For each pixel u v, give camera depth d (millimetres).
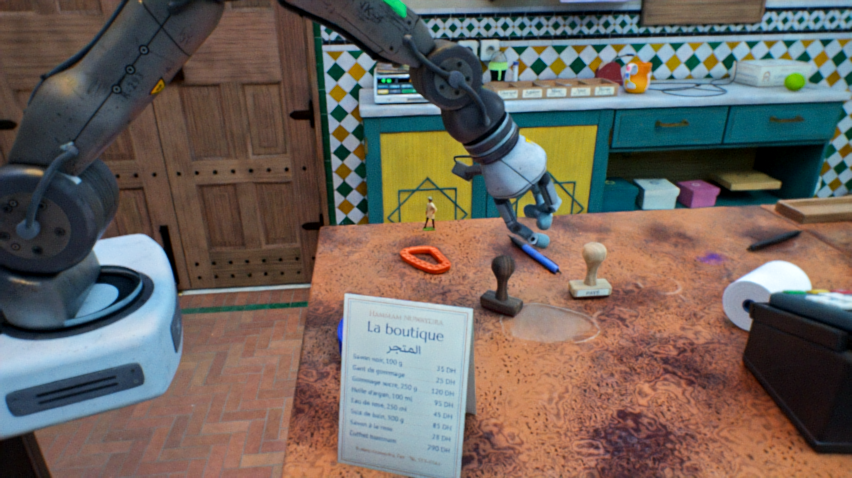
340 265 818
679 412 532
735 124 2104
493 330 661
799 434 504
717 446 492
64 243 509
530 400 550
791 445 492
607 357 611
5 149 2279
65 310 529
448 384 448
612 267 801
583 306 707
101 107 488
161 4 472
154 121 2288
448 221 963
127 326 541
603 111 2036
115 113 493
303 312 2444
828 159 2648
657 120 2067
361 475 469
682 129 2093
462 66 545
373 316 456
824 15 2364
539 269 799
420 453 462
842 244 860
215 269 2588
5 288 514
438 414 454
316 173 2443
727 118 2102
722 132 2115
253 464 1673
